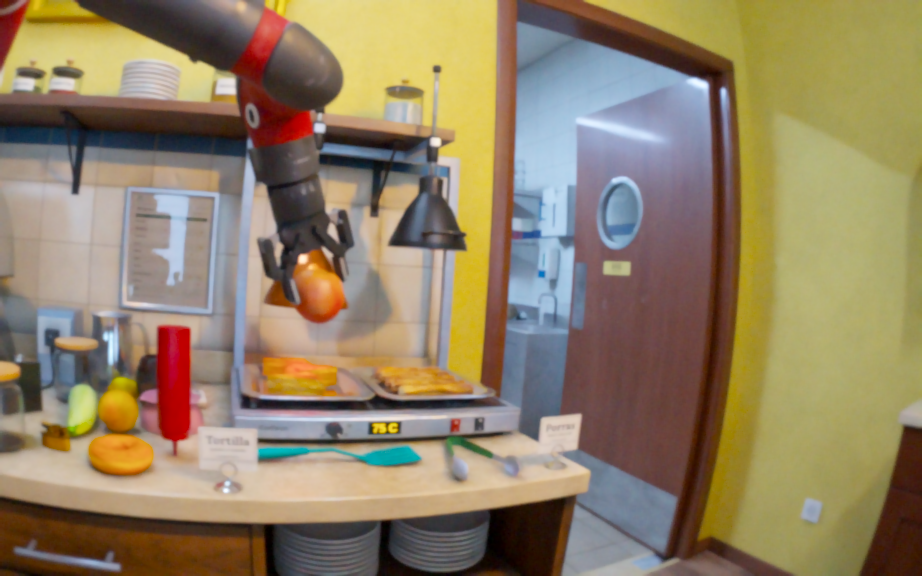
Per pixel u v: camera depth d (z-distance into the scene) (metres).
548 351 3.028
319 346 1.401
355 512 0.706
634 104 2.400
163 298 1.279
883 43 1.253
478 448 0.916
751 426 1.820
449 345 1.513
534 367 3.000
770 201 1.850
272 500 0.672
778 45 1.764
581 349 2.701
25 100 0.971
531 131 3.794
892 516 0.800
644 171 2.328
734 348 1.888
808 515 1.423
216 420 0.992
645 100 2.322
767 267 1.851
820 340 1.557
